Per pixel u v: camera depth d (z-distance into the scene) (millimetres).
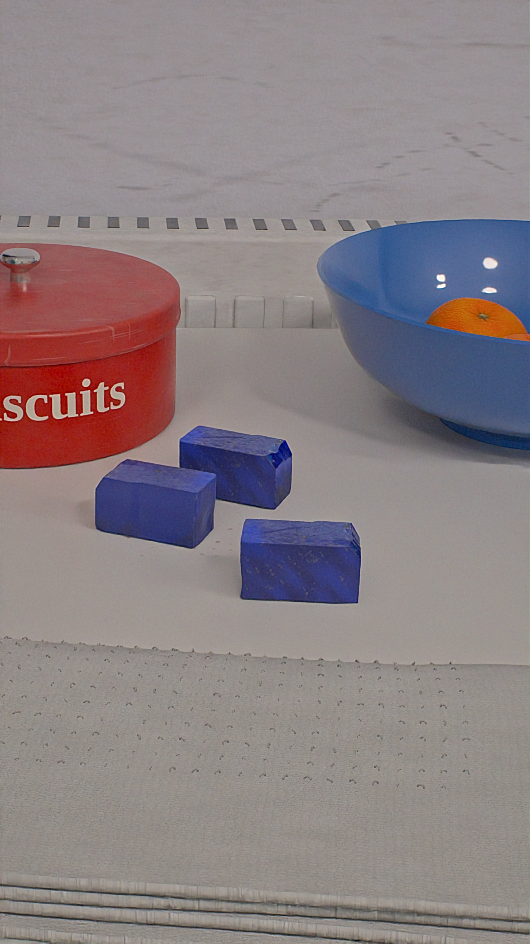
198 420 808
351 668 542
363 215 1063
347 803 458
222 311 997
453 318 817
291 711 505
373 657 583
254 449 701
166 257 978
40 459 736
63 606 611
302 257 987
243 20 1001
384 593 632
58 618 602
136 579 635
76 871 423
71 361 719
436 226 898
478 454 778
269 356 910
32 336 708
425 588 638
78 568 643
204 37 1003
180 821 446
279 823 446
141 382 755
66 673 523
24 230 972
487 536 687
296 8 1001
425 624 609
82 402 733
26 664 529
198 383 861
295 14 1003
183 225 1000
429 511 710
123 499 665
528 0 1014
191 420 807
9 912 430
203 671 531
